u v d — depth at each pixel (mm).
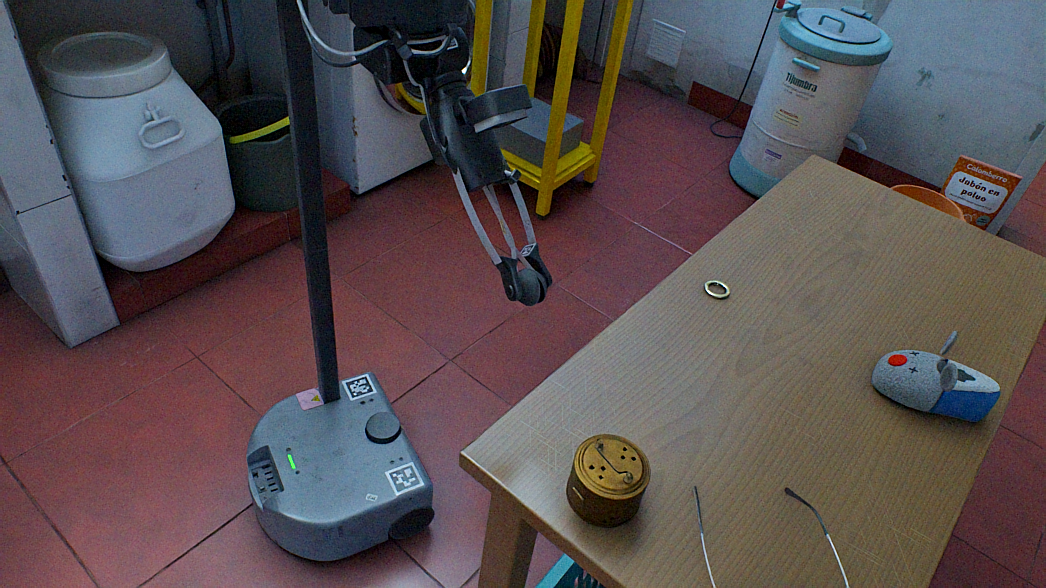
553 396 896
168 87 1723
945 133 2595
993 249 1242
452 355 1961
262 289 2068
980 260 1214
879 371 956
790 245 1186
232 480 1614
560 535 761
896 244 1222
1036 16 2277
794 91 2425
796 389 950
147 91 1673
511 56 2618
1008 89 2413
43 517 1505
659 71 3225
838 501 827
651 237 2453
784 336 1023
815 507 818
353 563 1505
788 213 1255
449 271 2213
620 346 973
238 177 2091
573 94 3162
